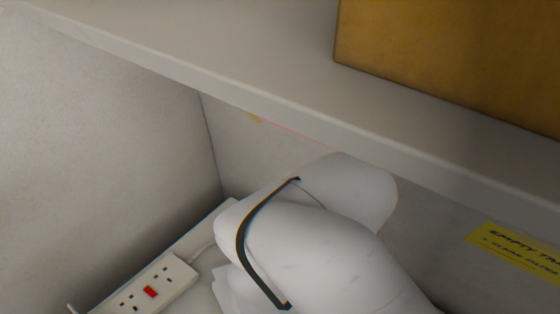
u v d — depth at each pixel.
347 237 0.244
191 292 0.702
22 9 0.259
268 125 0.600
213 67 0.154
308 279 0.239
